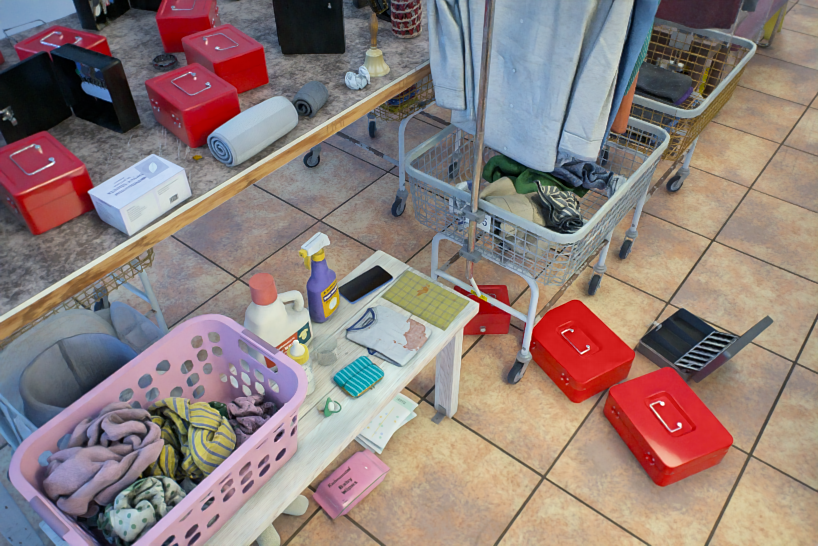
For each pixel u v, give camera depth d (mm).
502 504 1883
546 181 2059
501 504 1883
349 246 2677
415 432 2054
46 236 1345
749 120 3348
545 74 1572
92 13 1998
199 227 2769
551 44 1518
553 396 2147
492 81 1693
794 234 2715
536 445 2019
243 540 1343
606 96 1508
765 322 2061
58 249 1317
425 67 1891
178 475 1330
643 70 2666
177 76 1615
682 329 2346
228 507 1329
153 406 1359
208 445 1278
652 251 2646
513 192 2049
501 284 2517
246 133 1493
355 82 1757
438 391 2038
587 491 1910
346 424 1537
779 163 3077
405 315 1781
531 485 1924
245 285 2521
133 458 1227
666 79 2615
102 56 1542
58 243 1330
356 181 2994
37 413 1478
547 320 2240
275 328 1557
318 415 1555
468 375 2210
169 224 1400
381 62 1815
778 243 2676
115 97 1556
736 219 2786
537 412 2104
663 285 2508
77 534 1106
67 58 1538
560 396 2147
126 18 2106
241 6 2169
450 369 1924
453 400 2032
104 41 1766
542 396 2148
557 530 1828
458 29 1654
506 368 2230
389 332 1718
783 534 1816
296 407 1294
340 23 1858
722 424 2069
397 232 2738
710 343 2220
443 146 3194
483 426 2068
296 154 1619
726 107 3440
